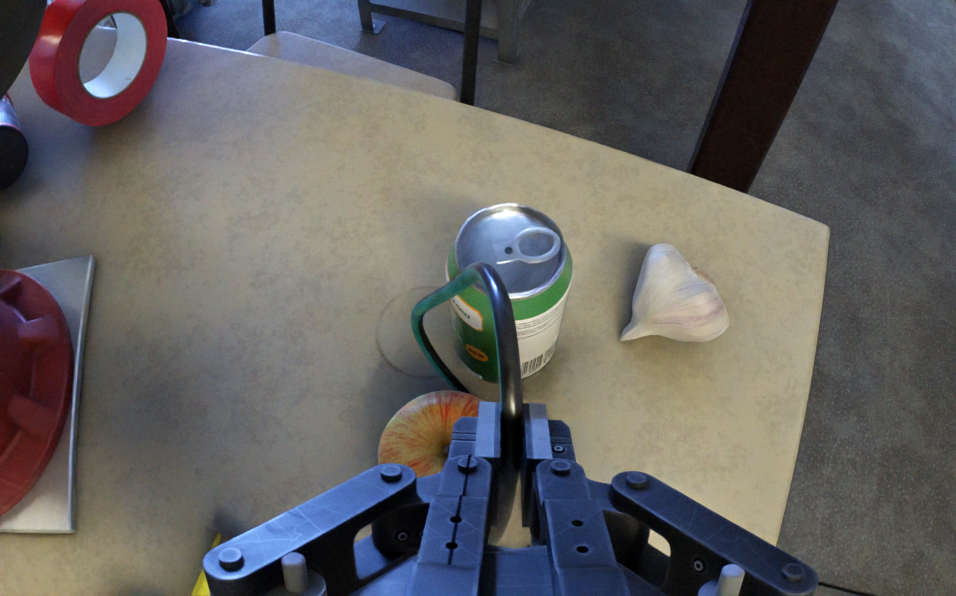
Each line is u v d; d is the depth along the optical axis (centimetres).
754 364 42.9
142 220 47.8
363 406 41.3
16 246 46.7
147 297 44.6
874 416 117.8
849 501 109.9
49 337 40.3
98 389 41.1
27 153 49.1
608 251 46.9
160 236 47.1
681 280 40.2
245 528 37.3
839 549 105.6
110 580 35.0
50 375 39.4
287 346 43.1
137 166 50.4
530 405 20.0
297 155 50.7
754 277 46.1
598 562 11.9
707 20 171.7
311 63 95.9
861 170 147.6
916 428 116.3
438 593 10.6
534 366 39.2
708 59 163.4
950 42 178.8
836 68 165.5
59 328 41.1
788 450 40.1
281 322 43.9
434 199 48.7
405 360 42.8
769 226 48.3
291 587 12.2
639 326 42.2
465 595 10.6
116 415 40.3
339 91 54.0
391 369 42.5
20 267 45.7
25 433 37.3
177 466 38.9
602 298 45.1
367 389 41.8
